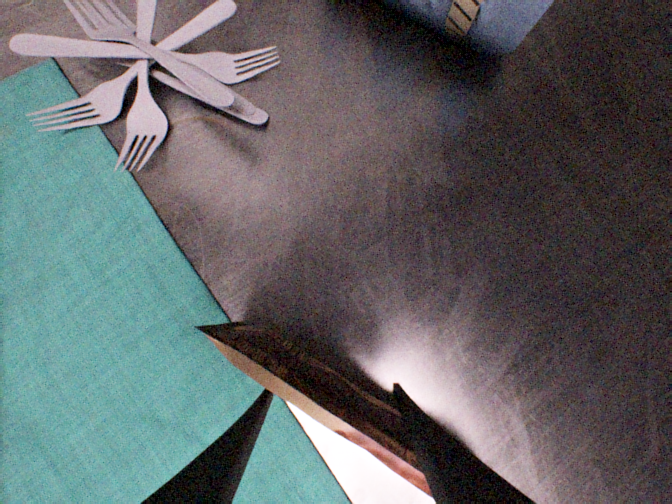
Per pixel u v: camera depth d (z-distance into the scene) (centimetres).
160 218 18.5
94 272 17.3
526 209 20.2
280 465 15.4
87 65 21.2
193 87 17.1
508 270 19.0
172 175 19.4
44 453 14.9
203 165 19.7
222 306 17.4
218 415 15.8
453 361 17.4
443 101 22.2
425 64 23.0
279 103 21.3
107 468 14.9
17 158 18.9
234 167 19.8
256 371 11.3
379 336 17.5
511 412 16.9
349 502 15.2
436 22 22.3
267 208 19.2
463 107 22.1
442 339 17.7
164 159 19.6
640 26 25.4
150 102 19.5
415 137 21.2
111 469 14.9
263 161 20.0
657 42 25.0
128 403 15.7
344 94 21.8
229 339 11.5
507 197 20.4
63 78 20.6
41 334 16.3
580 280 19.2
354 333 17.5
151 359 16.3
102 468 14.9
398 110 21.7
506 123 22.0
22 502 14.4
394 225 19.4
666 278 19.5
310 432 16.0
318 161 20.3
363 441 10.9
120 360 16.2
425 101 22.1
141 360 16.3
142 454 15.2
